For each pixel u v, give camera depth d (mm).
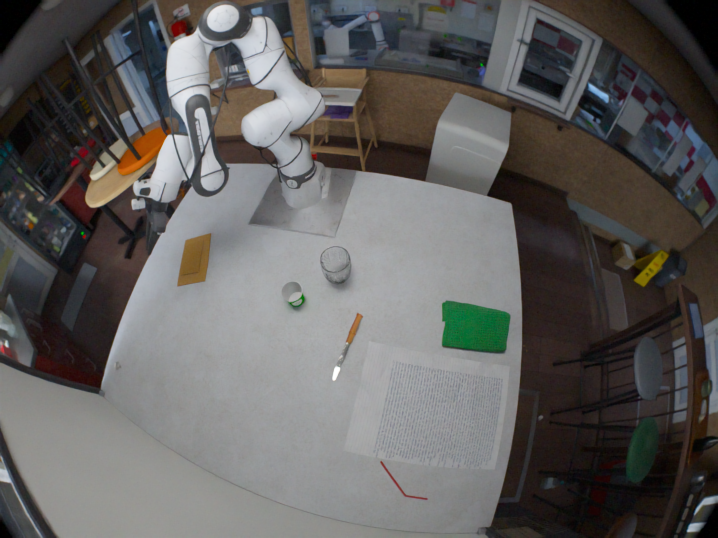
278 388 652
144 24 2049
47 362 715
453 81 1510
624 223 1872
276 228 865
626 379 1576
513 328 692
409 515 494
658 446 470
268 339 710
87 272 1881
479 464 539
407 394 635
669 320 643
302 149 699
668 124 1229
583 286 1621
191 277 802
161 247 874
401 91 1726
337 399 638
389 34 2284
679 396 1187
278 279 788
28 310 1031
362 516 500
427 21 1178
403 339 698
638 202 1544
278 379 662
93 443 317
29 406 202
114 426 472
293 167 737
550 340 1469
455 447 567
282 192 917
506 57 1186
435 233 840
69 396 416
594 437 1414
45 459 136
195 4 981
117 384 640
